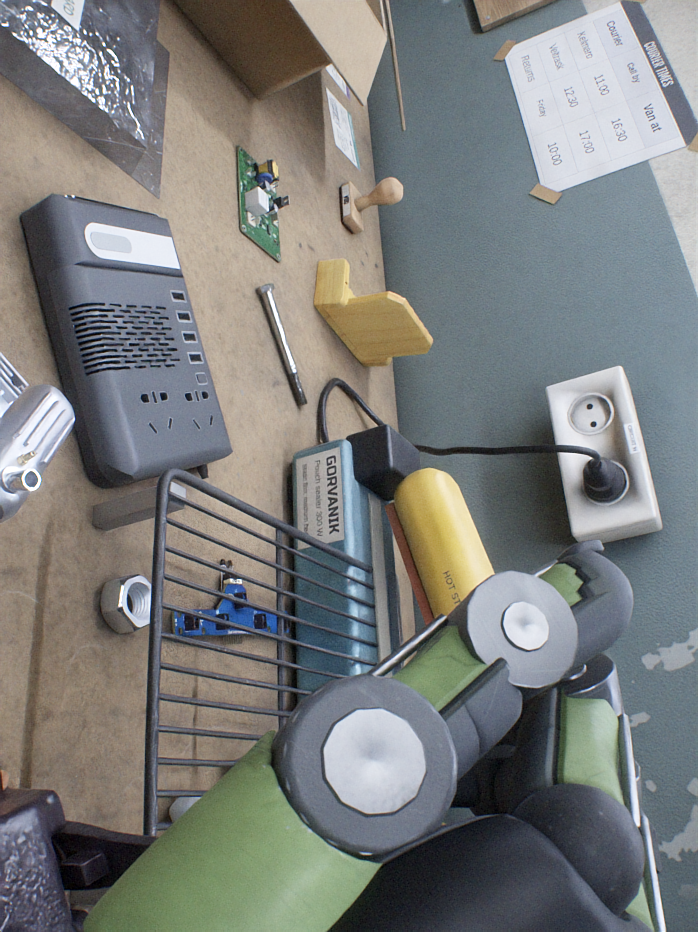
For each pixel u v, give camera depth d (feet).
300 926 0.226
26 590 1.130
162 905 0.230
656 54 2.786
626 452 2.124
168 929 0.222
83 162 1.508
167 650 1.382
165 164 1.794
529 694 0.334
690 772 1.872
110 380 1.291
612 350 2.448
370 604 1.738
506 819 0.276
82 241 1.304
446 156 3.168
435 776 0.283
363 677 0.300
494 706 0.316
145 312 1.426
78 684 1.171
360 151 3.242
